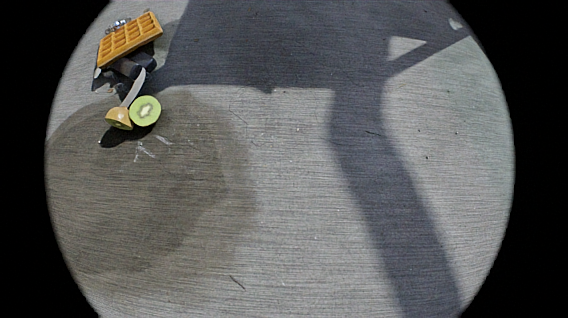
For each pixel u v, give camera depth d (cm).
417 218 33.2
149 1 51.4
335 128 38.3
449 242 31.9
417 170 35.8
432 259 31.1
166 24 47.6
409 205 33.9
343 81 41.6
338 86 41.2
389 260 31.3
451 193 34.4
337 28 46.4
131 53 41.7
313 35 45.6
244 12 48.3
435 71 42.9
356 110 39.5
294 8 48.7
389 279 30.4
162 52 44.5
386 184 35.0
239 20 47.3
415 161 36.3
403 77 42.1
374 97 40.4
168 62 43.5
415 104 40.0
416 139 37.6
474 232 32.2
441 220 33.0
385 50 44.5
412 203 34.0
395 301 29.3
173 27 47.1
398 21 47.9
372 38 45.6
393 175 35.5
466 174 35.5
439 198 34.2
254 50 44.2
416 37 46.2
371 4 49.8
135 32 42.7
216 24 47.0
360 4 49.6
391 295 29.6
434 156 36.6
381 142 37.4
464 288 29.3
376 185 35.0
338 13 48.2
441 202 34.0
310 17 47.6
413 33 46.6
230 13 48.3
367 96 40.5
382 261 31.2
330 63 43.0
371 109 39.6
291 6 48.9
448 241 31.9
